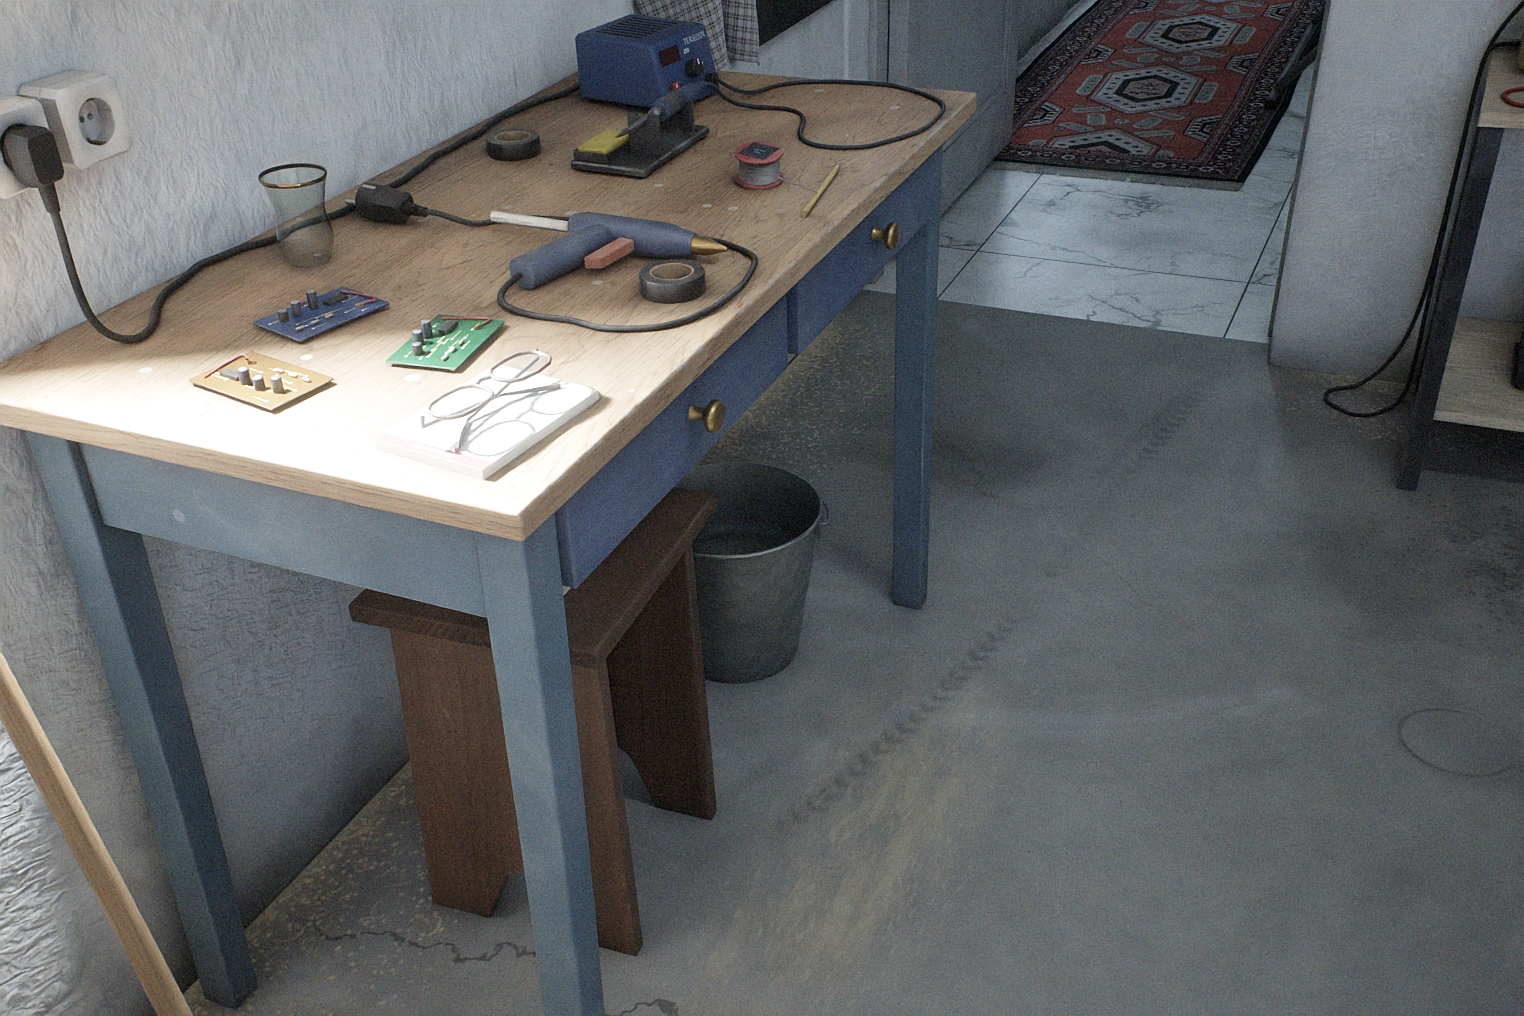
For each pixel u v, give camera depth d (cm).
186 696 161.0
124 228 142.0
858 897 177.5
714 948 171.6
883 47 311.7
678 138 176.4
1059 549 240.0
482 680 157.2
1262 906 174.8
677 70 188.2
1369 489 252.4
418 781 169.0
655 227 146.2
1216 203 368.7
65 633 144.7
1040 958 169.0
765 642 209.2
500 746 161.4
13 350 133.6
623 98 189.8
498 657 121.8
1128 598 227.8
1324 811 187.8
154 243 145.5
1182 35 497.1
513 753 126.9
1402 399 275.1
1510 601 224.3
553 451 114.9
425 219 159.2
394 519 120.4
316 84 161.8
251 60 152.8
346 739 188.2
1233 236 350.1
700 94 192.0
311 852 186.4
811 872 181.1
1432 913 173.6
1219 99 436.8
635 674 181.3
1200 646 217.0
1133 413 278.3
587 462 115.0
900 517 219.5
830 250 154.7
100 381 127.7
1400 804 188.6
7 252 131.3
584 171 171.1
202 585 159.9
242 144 153.6
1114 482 257.3
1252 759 196.2
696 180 167.4
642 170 167.4
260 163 156.3
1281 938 170.8
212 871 158.9
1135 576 232.7
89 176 137.5
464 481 111.4
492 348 131.3
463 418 118.1
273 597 170.5
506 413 118.6
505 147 174.0
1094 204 371.9
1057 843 184.1
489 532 109.4
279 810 179.0
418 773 168.3
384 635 191.1
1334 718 202.7
